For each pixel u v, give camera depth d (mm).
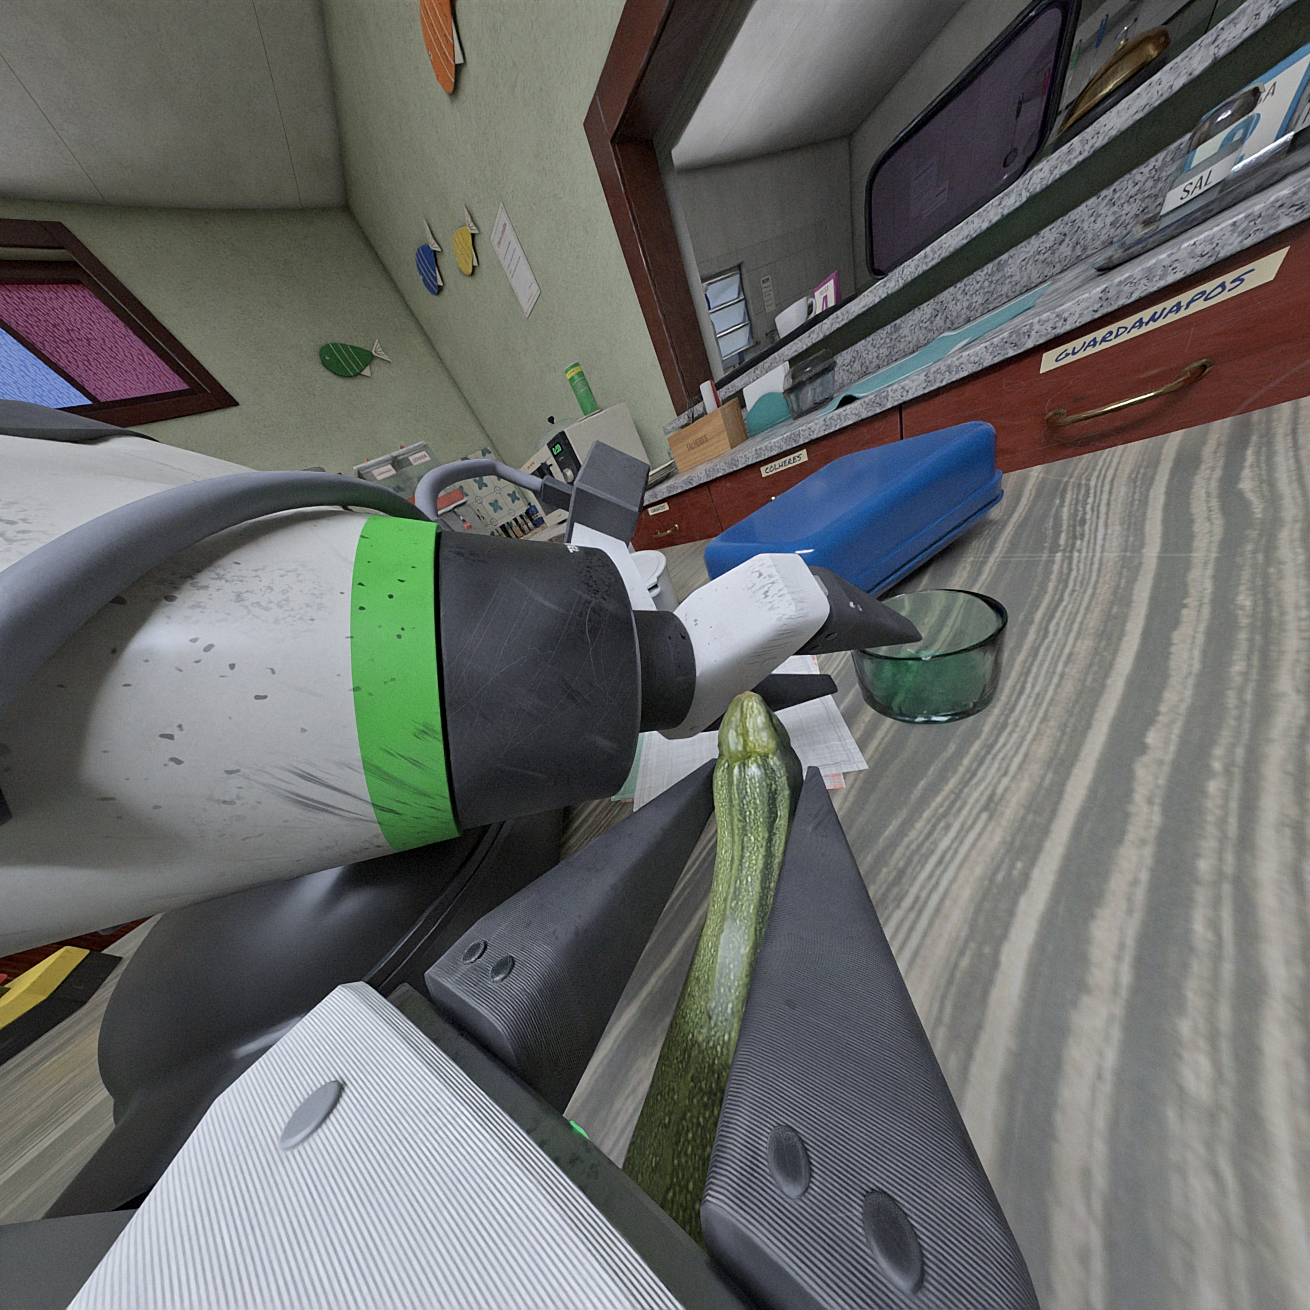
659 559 559
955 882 179
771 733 119
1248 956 137
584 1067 74
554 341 1499
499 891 206
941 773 220
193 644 64
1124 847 167
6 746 57
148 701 62
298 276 1771
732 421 998
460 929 187
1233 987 134
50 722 58
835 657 342
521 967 69
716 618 132
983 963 157
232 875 78
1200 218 439
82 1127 322
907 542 334
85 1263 105
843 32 2747
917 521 333
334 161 1670
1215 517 284
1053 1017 141
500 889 207
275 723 68
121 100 1324
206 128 1437
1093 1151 122
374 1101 53
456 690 82
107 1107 326
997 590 318
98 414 1520
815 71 2884
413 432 2088
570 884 87
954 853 188
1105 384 492
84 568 57
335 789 75
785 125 3198
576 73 968
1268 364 434
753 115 2855
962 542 396
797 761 127
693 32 876
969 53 3488
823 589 132
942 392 581
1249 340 432
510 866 214
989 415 565
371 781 77
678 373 1222
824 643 145
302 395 1817
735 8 888
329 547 79
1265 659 202
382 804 81
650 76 896
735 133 2899
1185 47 3070
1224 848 157
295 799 73
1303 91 498
